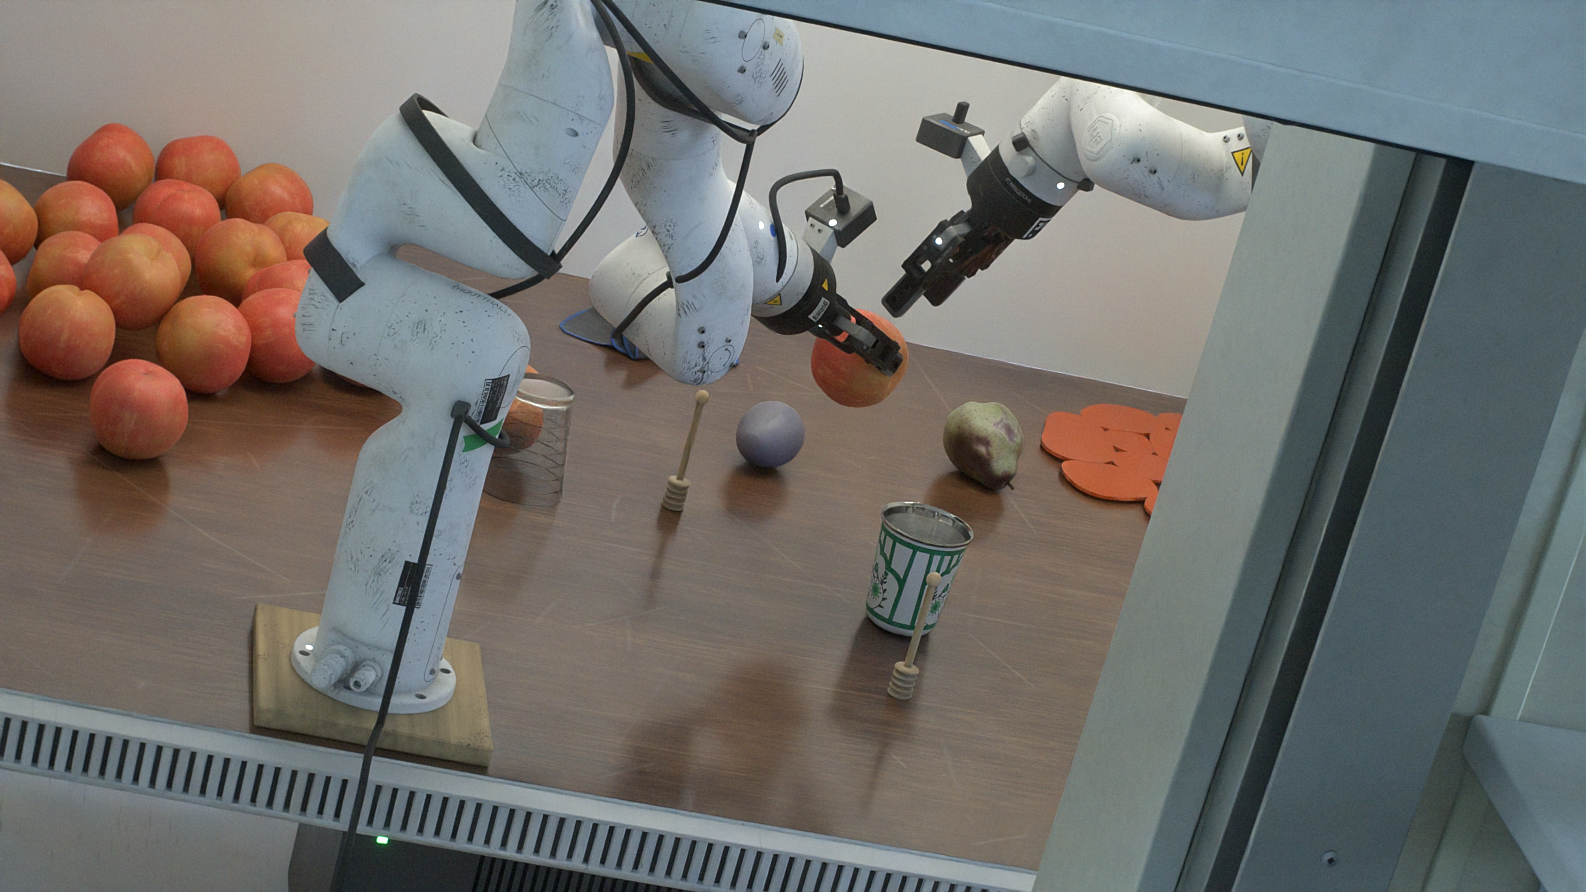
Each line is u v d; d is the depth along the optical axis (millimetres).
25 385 3444
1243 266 1713
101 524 3231
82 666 2997
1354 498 1620
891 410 3926
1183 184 3320
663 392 3814
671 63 2993
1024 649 3481
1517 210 1544
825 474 3731
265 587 3205
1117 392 4140
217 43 3900
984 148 3445
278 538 3296
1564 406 1649
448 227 2949
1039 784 3242
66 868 3825
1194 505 1721
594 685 3199
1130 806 1732
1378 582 1600
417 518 2978
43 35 3874
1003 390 4058
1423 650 1616
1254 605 1661
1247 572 1654
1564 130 1330
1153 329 4144
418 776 2986
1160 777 1702
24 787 3947
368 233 2976
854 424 3866
